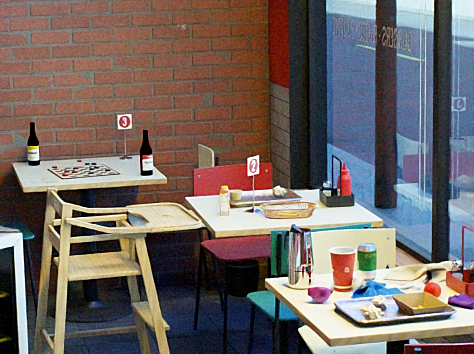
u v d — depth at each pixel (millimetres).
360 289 4293
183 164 7189
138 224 6729
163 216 5566
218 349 6146
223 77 7145
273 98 7138
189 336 6362
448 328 3930
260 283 7267
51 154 7043
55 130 7028
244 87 7176
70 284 7192
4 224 6815
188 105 7137
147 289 5396
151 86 7083
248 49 7146
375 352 4609
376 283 4307
